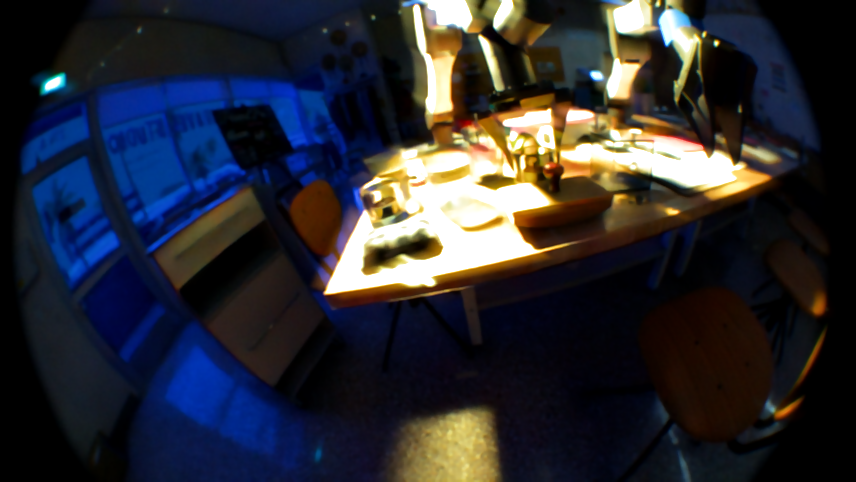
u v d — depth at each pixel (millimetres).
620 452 384
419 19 385
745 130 426
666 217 197
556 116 241
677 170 266
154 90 1220
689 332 280
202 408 790
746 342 157
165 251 424
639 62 315
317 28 3715
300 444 667
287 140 2048
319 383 932
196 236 521
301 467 576
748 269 521
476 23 238
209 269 815
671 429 335
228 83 2453
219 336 557
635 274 950
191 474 411
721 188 190
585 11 3911
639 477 275
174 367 1076
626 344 693
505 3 171
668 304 364
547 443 524
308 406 828
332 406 821
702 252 821
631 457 348
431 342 1023
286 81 4055
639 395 507
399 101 5632
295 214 586
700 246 860
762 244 517
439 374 874
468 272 232
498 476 481
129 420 523
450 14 289
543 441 535
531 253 222
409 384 863
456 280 237
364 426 728
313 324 948
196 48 1717
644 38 258
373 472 562
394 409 777
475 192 388
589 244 216
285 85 4072
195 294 694
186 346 1284
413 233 271
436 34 417
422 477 530
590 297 957
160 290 1395
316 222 717
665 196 228
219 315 571
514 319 1006
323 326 1104
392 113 4941
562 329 877
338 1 3054
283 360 776
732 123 89
